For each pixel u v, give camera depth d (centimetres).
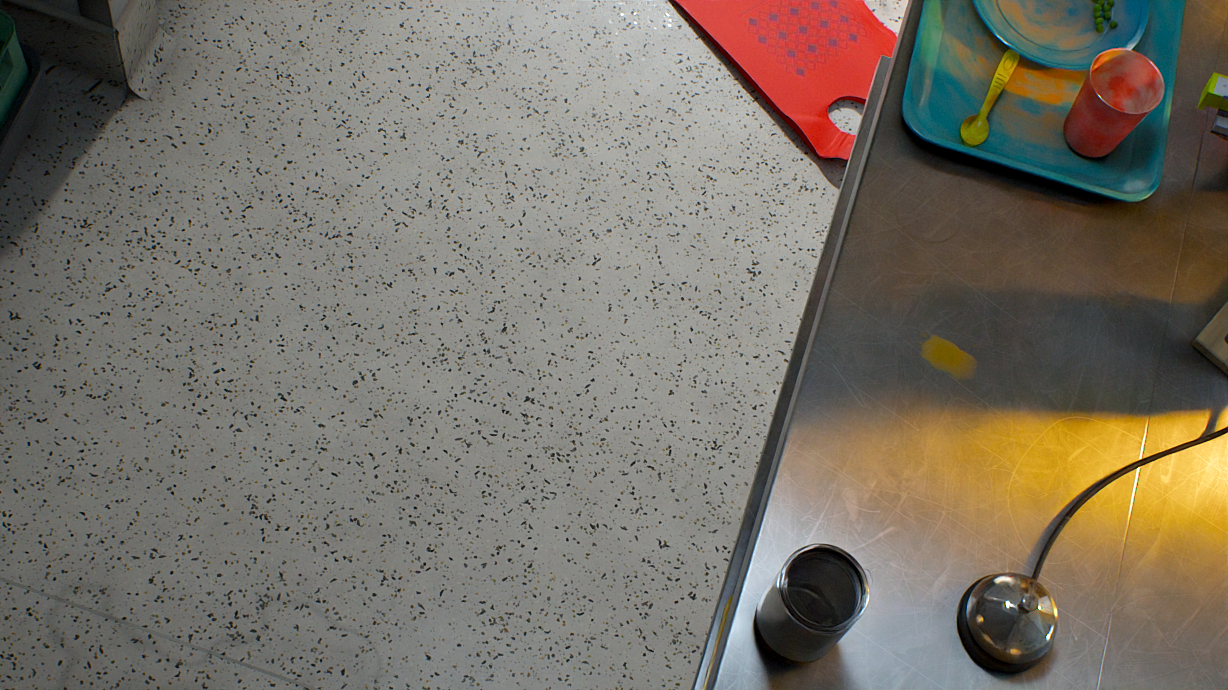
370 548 233.8
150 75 257.6
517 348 248.7
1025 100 163.3
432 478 239.0
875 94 205.7
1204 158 164.0
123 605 226.1
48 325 240.1
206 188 251.9
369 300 248.4
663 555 239.3
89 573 227.1
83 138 252.3
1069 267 157.1
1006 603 138.0
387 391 243.2
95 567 227.6
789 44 275.0
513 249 255.0
